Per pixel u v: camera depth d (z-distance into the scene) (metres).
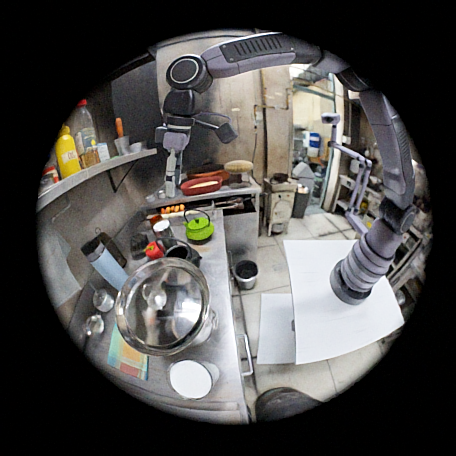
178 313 0.169
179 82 0.095
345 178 1.582
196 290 0.210
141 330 0.137
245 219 0.977
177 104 0.120
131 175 0.707
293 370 0.530
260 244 1.700
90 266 0.338
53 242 0.120
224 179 1.053
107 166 0.249
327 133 2.028
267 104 1.038
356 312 0.276
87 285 0.285
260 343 0.760
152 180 1.016
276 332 0.817
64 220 0.226
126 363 0.156
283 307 0.992
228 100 1.067
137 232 0.711
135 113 0.608
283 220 1.654
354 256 0.300
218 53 0.069
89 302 0.264
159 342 0.129
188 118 0.146
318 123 2.159
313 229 1.842
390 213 0.181
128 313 0.159
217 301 0.370
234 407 0.096
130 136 0.627
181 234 0.662
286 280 1.231
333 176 1.830
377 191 1.202
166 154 1.318
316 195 2.726
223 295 0.386
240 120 1.230
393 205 0.171
